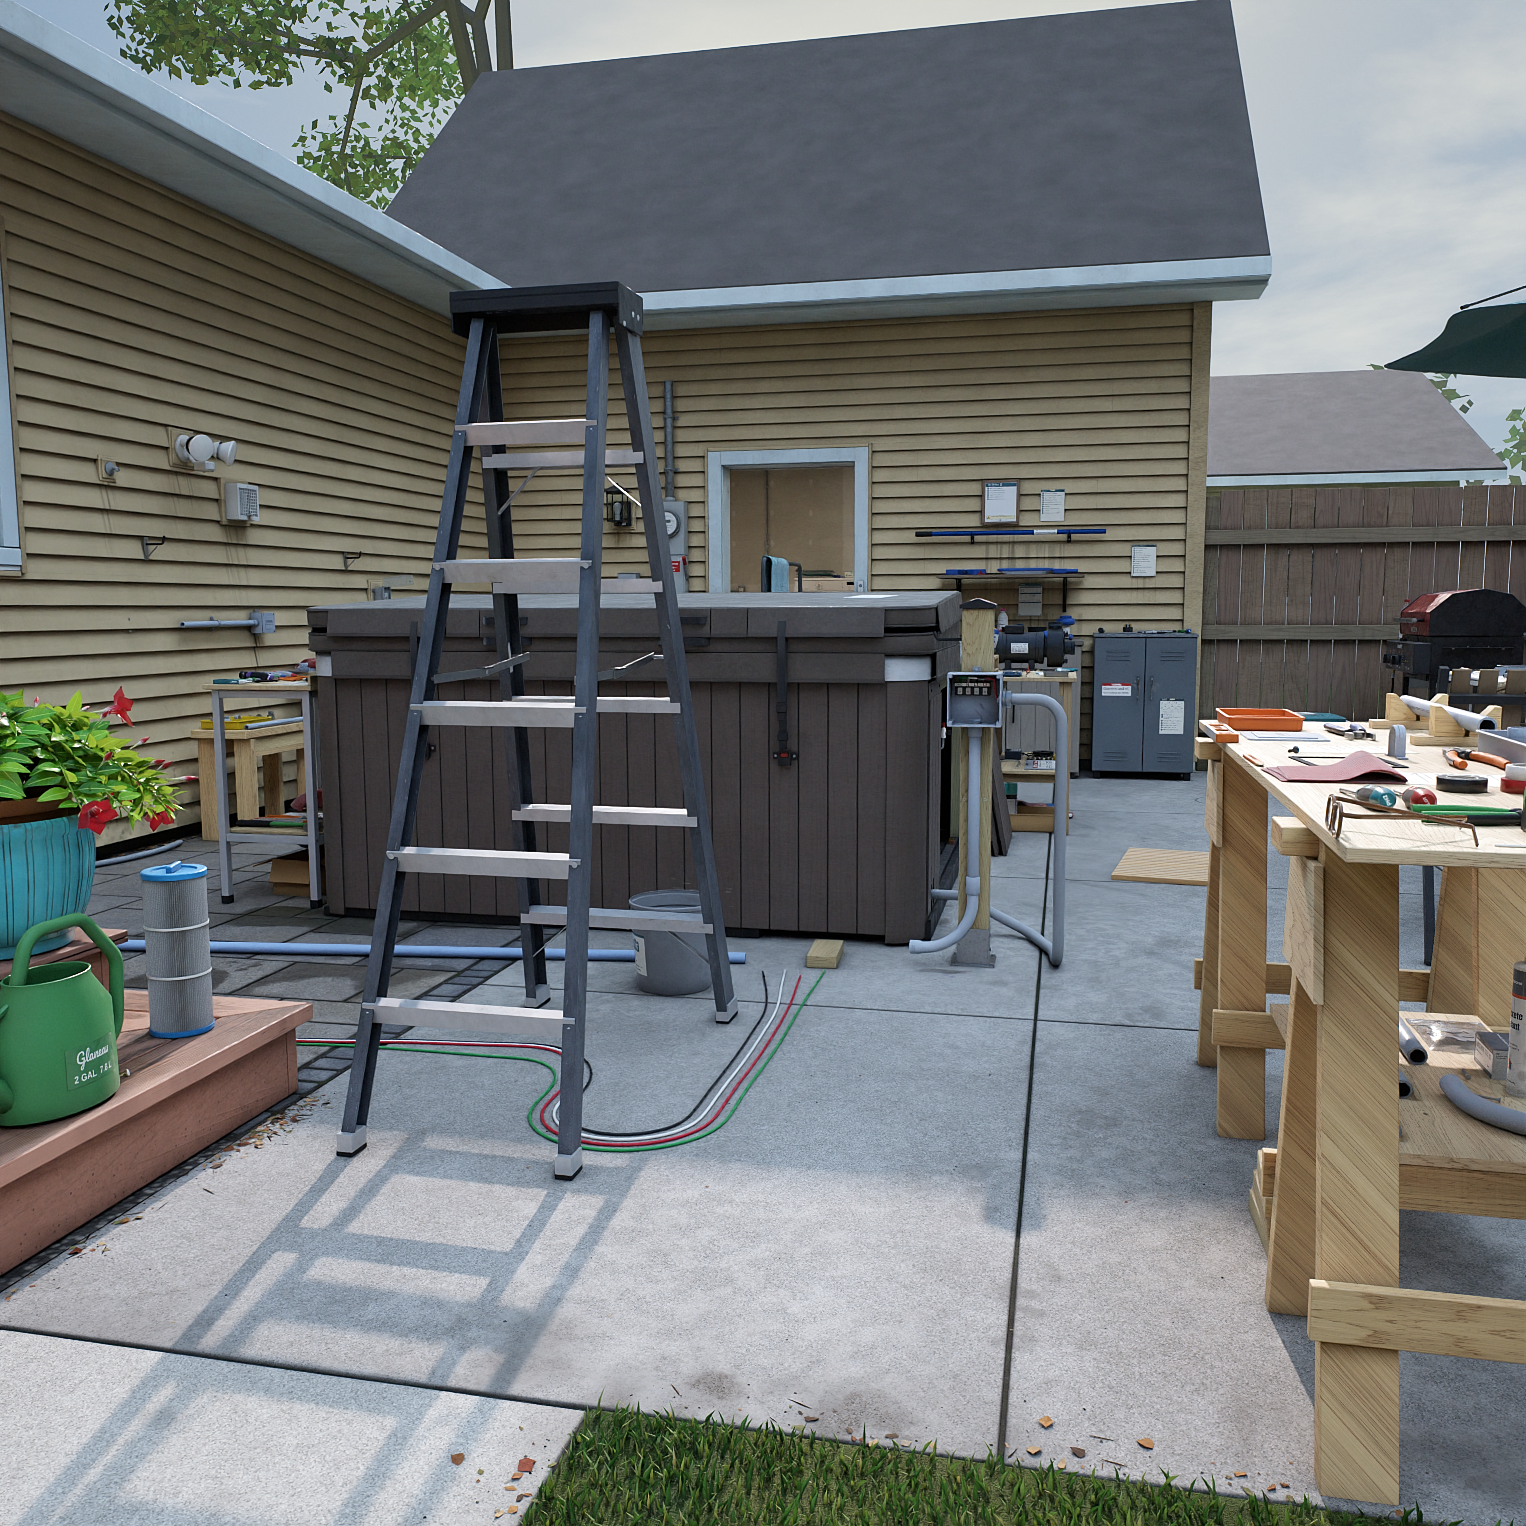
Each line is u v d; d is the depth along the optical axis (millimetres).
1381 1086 1629
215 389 6338
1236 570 8470
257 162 5765
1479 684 3892
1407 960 4016
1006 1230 2284
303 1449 1695
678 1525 1529
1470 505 8126
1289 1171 1935
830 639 4102
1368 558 8288
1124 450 8496
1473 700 3886
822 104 10087
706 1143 2661
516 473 9423
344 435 7482
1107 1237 2258
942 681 4786
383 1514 1573
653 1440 1698
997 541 8729
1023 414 8617
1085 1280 2114
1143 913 4645
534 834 3450
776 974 3888
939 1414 1764
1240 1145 2642
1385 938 1645
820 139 9695
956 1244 2235
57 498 5370
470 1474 1645
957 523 8777
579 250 9136
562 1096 2519
